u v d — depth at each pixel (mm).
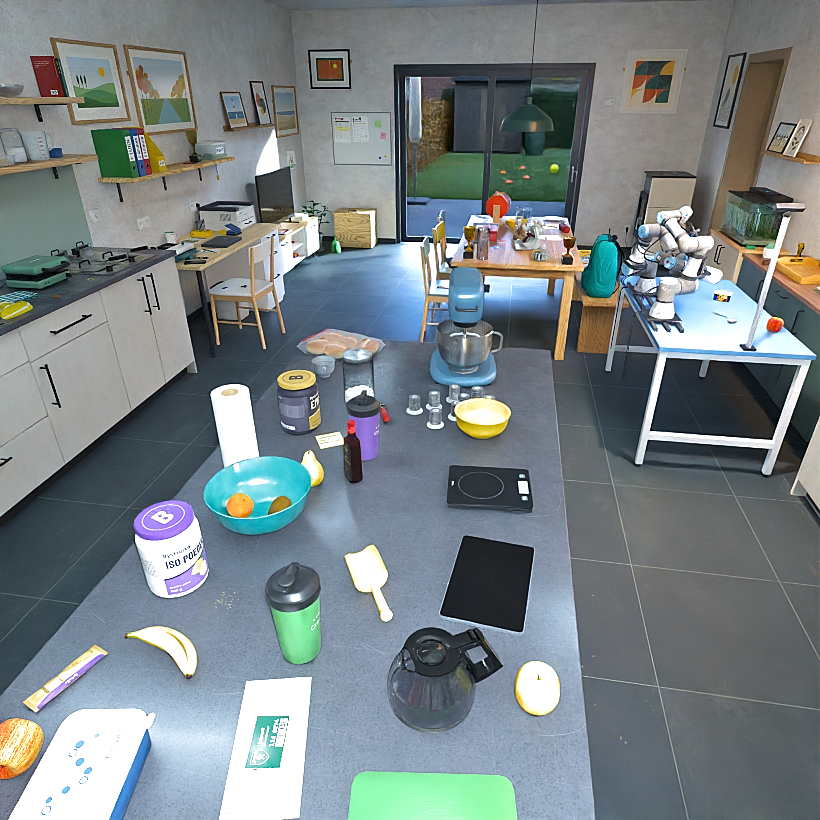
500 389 2041
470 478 1533
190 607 1176
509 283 6370
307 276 6622
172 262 3914
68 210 3747
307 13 6942
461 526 1395
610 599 2391
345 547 1331
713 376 4272
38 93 3453
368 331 5088
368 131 7437
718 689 2029
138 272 3566
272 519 1288
